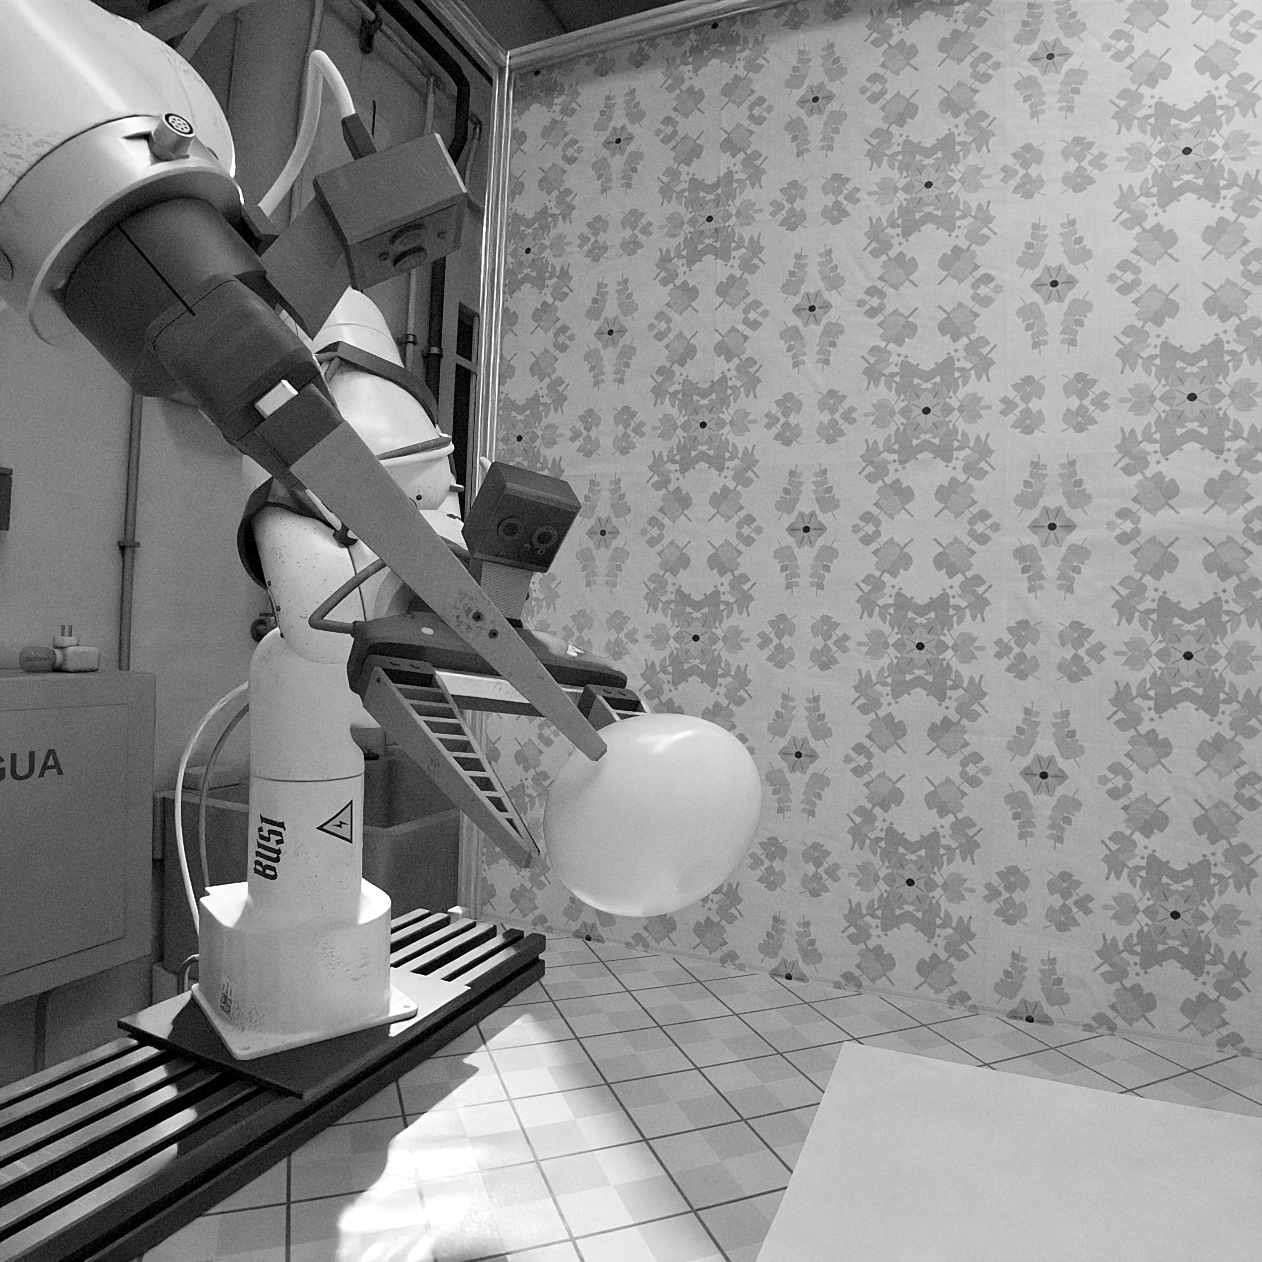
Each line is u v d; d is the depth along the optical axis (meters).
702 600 0.833
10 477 1.172
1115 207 0.687
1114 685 0.683
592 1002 0.726
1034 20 0.714
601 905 0.261
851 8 0.782
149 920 1.263
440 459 0.520
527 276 0.924
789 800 0.793
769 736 0.802
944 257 0.745
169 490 1.486
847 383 0.779
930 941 0.737
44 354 1.262
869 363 0.771
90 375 1.335
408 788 1.955
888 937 0.752
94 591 1.359
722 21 0.836
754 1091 0.585
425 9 2.003
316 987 0.541
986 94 0.731
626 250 0.875
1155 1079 0.602
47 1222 0.357
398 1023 0.574
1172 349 0.669
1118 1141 0.521
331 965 0.547
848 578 0.775
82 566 1.338
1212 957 0.647
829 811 0.777
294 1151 0.490
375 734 2.035
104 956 1.192
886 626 0.760
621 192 0.879
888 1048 0.654
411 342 2.039
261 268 0.244
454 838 1.393
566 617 0.894
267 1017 0.534
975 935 0.722
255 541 0.482
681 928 0.834
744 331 0.821
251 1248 0.405
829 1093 0.583
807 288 0.796
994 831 0.718
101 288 0.223
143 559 1.443
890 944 0.751
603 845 0.244
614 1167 0.492
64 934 1.133
